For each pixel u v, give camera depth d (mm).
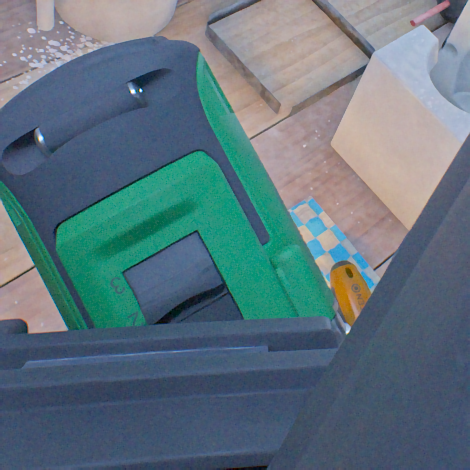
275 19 917
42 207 177
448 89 881
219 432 118
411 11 984
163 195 172
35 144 180
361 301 705
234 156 189
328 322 152
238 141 194
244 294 174
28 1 841
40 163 178
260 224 186
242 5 906
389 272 57
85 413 125
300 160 814
